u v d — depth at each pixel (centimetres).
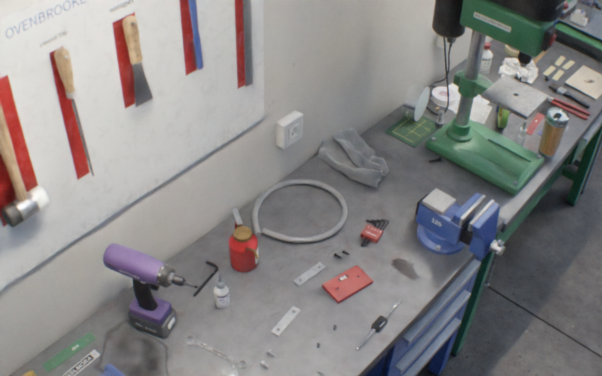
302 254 184.6
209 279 176.4
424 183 207.6
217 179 185.4
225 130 175.7
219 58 160.0
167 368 155.7
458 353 259.8
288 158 208.8
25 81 119.1
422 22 234.2
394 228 192.8
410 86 251.3
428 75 259.2
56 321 159.7
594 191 334.7
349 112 224.6
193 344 160.9
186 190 177.0
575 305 277.5
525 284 286.9
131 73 140.2
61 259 151.5
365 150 215.4
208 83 161.5
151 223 172.0
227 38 158.7
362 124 235.8
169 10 139.6
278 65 181.7
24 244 138.3
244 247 173.4
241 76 169.9
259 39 168.1
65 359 155.4
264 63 176.6
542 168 222.6
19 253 138.2
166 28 141.7
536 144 232.6
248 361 158.2
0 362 149.3
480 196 179.6
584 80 266.2
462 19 197.4
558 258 298.7
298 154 212.3
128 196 158.4
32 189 130.3
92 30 126.1
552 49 286.6
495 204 177.3
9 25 110.0
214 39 155.3
